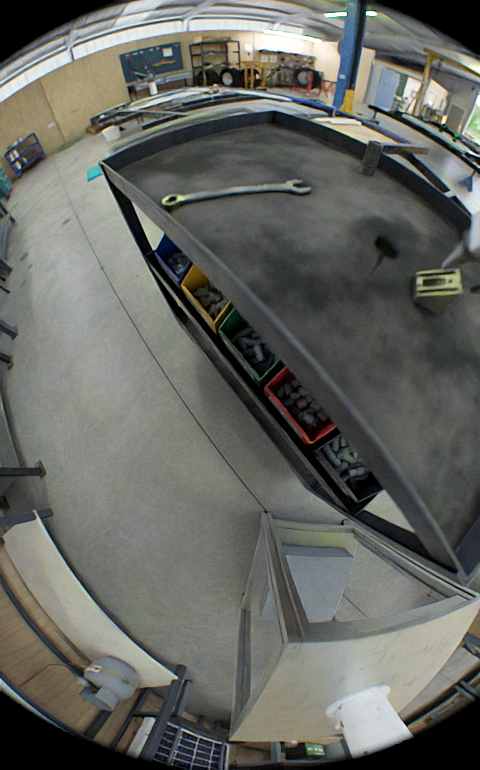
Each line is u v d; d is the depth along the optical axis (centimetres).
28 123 155.2
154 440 101.3
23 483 92.9
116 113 166.9
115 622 71.3
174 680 48.7
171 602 78.2
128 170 34.0
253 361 53.2
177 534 89.3
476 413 19.5
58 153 257.5
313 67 311.5
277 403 47.1
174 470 97.6
